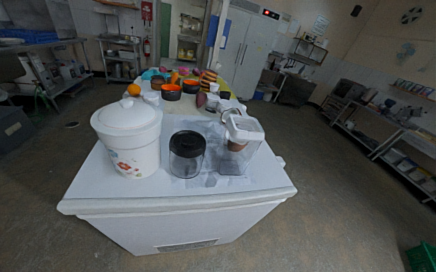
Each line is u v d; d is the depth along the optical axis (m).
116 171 0.408
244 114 0.939
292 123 3.195
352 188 1.901
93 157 0.437
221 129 0.740
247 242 1.100
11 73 1.130
